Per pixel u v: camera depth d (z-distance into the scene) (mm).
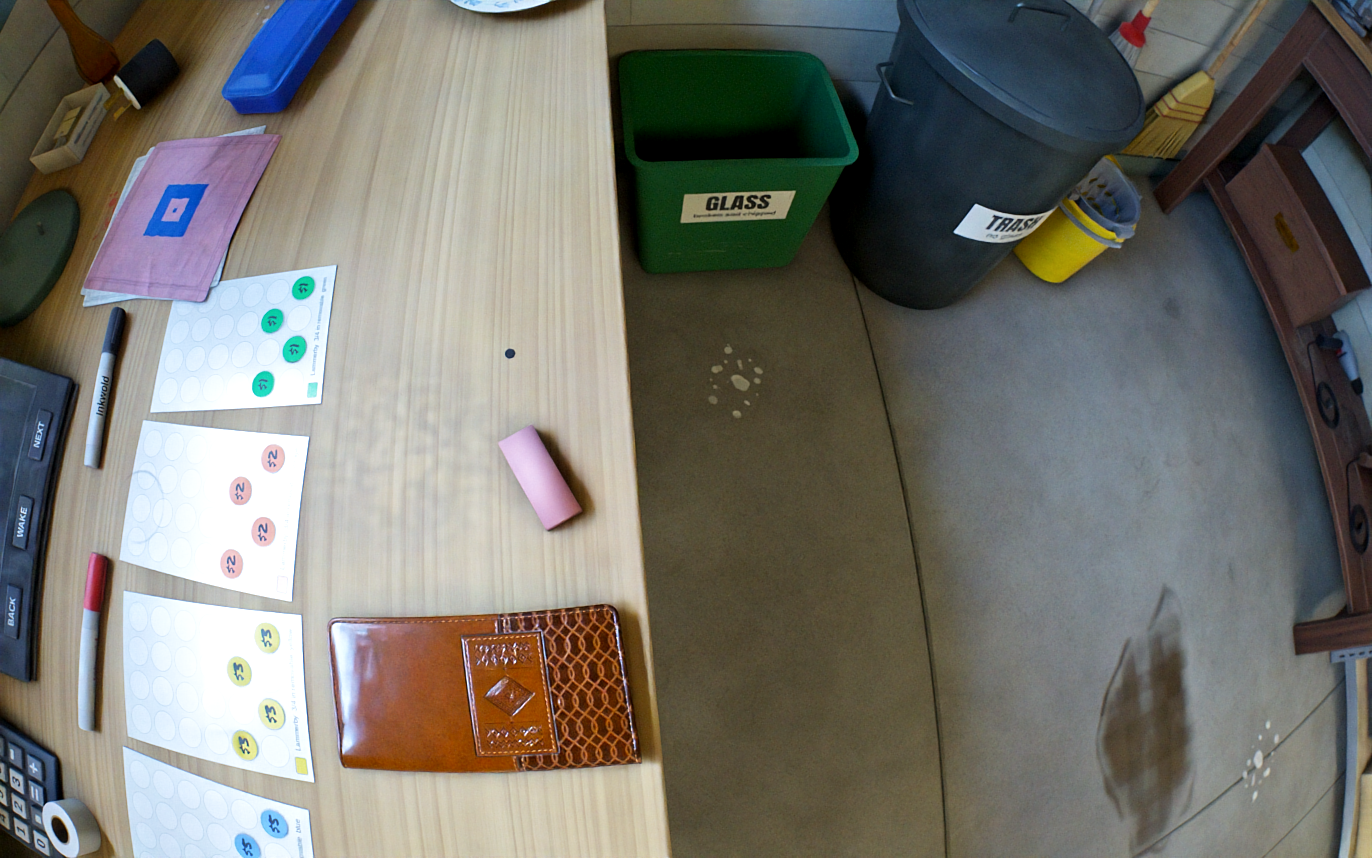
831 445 1091
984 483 1049
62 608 237
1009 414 1122
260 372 336
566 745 234
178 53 512
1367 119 645
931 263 1075
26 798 146
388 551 290
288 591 272
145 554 269
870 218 1126
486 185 414
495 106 454
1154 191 1467
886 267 1163
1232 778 623
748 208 1058
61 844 132
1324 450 839
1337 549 866
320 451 315
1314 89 1061
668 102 1155
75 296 357
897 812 736
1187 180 1316
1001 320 1233
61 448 292
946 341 1204
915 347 1196
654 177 954
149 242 381
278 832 196
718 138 1254
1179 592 895
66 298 355
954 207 922
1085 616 897
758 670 886
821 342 1197
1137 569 935
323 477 308
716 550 993
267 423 321
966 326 1223
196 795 197
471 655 254
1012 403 1134
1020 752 771
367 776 225
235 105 440
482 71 475
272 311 358
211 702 231
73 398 311
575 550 297
